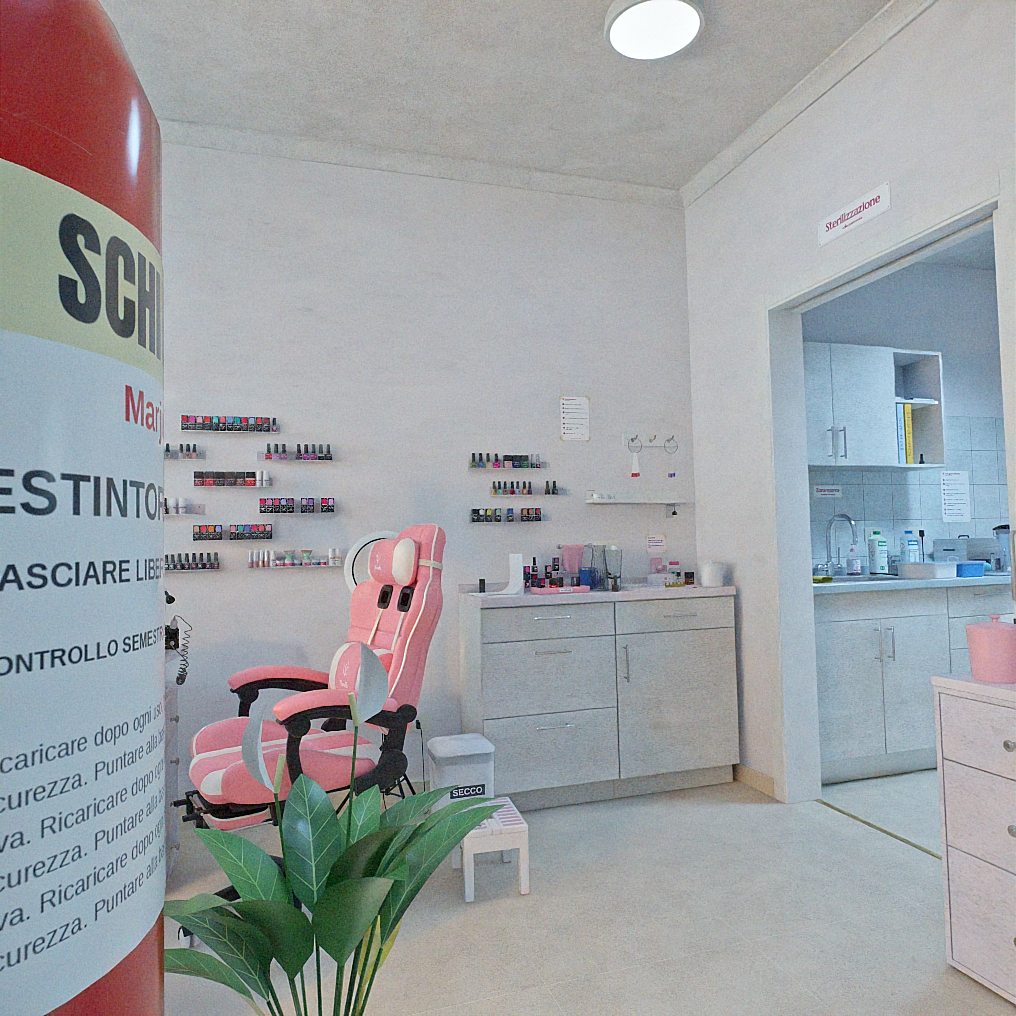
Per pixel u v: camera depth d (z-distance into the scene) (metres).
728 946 2.051
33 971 0.172
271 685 2.551
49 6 0.187
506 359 3.532
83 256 0.192
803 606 3.199
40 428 0.179
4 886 0.168
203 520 3.091
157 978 0.220
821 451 3.695
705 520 3.714
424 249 3.437
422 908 2.307
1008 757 1.764
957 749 1.895
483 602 3.026
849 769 3.401
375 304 3.355
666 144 3.359
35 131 0.181
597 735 3.164
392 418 3.352
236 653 3.104
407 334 3.393
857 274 2.836
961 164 2.319
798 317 3.267
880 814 2.987
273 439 3.192
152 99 2.932
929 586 3.478
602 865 2.581
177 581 3.049
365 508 3.296
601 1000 1.824
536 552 3.530
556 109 3.066
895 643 3.439
